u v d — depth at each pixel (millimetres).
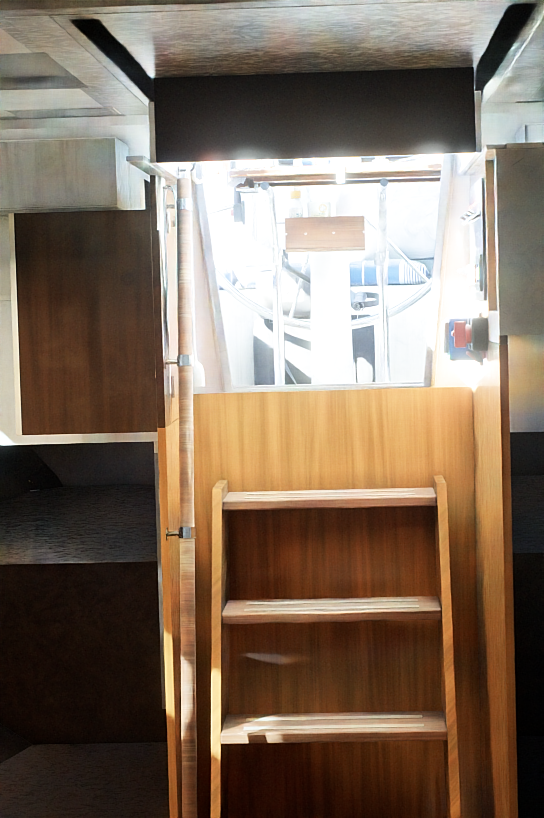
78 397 4150
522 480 8546
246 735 4170
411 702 4625
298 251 5288
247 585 4627
